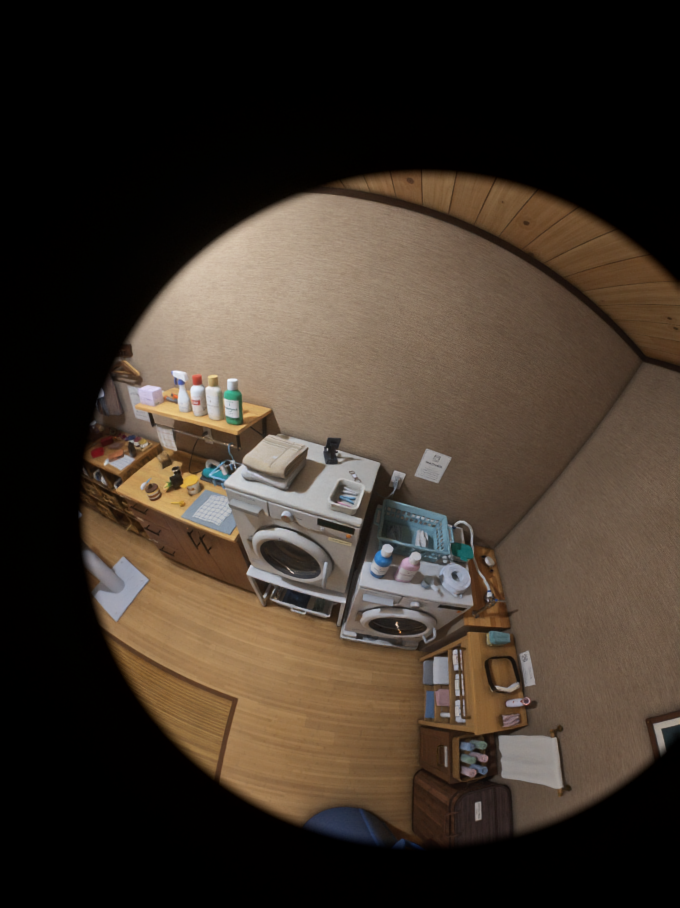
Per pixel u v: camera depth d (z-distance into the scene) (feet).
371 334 2.571
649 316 1.411
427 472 4.176
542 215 0.932
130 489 2.501
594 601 2.669
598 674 2.128
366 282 2.069
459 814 1.702
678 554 1.712
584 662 2.409
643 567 2.117
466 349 2.712
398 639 5.162
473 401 3.249
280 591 5.265
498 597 4.643
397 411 3.386
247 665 3.649
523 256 1.725
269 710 3.198
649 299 1.165
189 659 3.025
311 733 3.211
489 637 3.562
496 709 2.783
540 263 1.753
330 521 2.775
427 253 1.819
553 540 3.874
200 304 1.808
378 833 1.504
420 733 3.833
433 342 2.661
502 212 1.106
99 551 2.872
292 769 2.483
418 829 1.999
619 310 1.742
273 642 4.299
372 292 2.169
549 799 1.531
